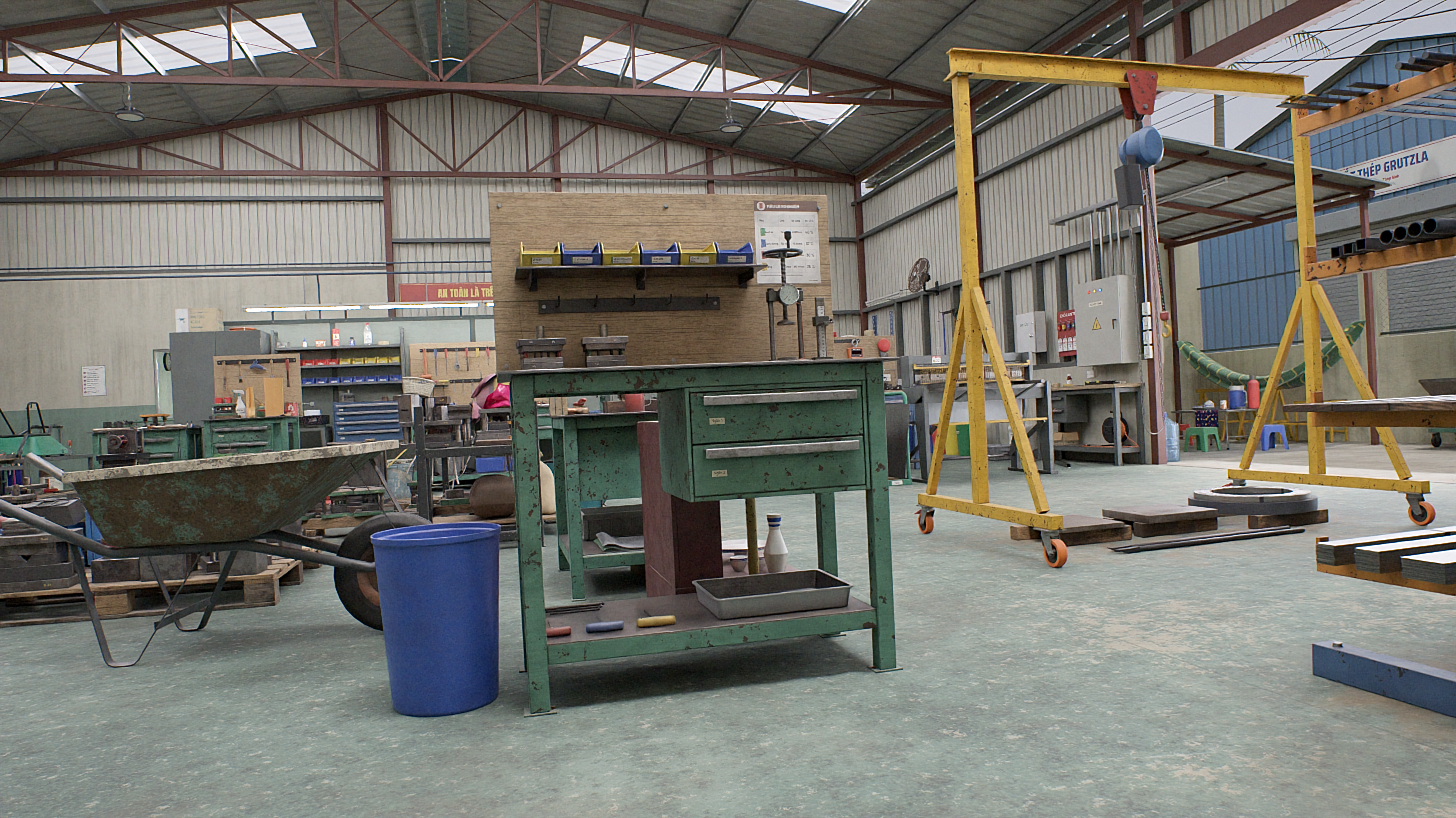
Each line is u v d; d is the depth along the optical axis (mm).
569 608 2639
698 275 2761
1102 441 9435
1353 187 9621
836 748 1914
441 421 5306
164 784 1855
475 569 2274
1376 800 1514
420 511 4998
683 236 2770
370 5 10808
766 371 2373
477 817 1654
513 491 5620
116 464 6602
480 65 13066
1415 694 1939
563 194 2681
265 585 3741
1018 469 8691
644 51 11887
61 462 12539
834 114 13112
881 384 2448
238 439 7696
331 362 9764
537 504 2221
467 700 2266
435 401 6110
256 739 2117
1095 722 1979
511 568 4450
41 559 3557
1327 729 1847
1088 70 4536
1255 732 1859
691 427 2325
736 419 2352
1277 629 2634
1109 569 3682
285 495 2878
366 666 2739
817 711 2155
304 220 13459
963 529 5031
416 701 2237
